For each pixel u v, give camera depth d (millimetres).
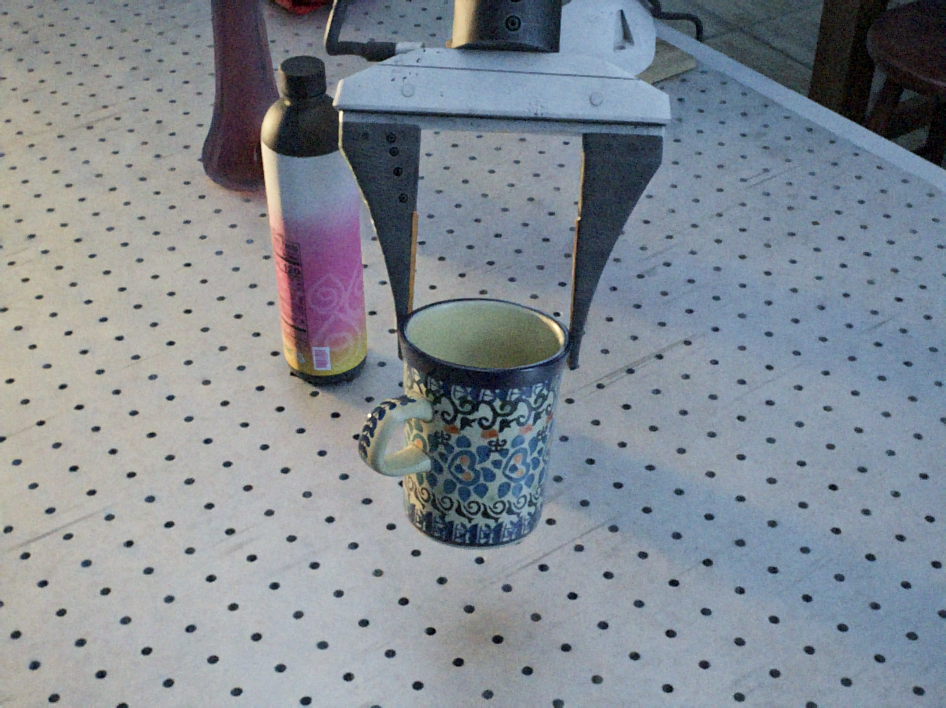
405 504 681
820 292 954
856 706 682
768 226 1019
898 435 838
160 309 938
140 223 1021
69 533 775
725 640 714
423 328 672
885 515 785
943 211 1035
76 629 720
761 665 702
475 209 1037
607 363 893
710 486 804
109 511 787
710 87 1189
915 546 766
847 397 866
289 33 1271
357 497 796
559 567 754
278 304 943
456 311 684
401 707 681
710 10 3067
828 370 887
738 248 996
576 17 1140
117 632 718
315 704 682
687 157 1097
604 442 833
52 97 1174
